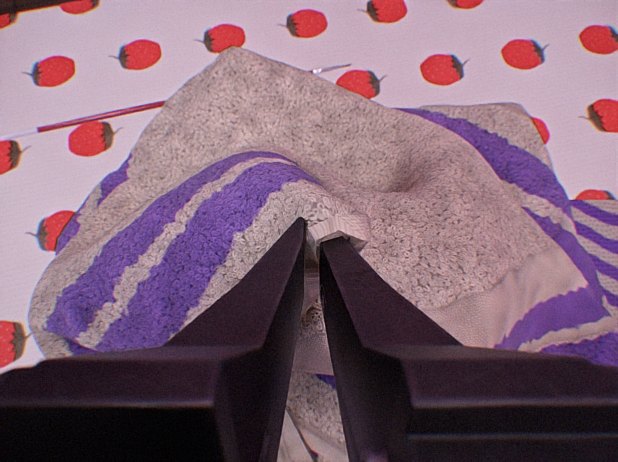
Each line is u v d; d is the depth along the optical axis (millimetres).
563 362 51
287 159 157
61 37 271
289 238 111
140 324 150
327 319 110
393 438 58
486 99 256
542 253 182
